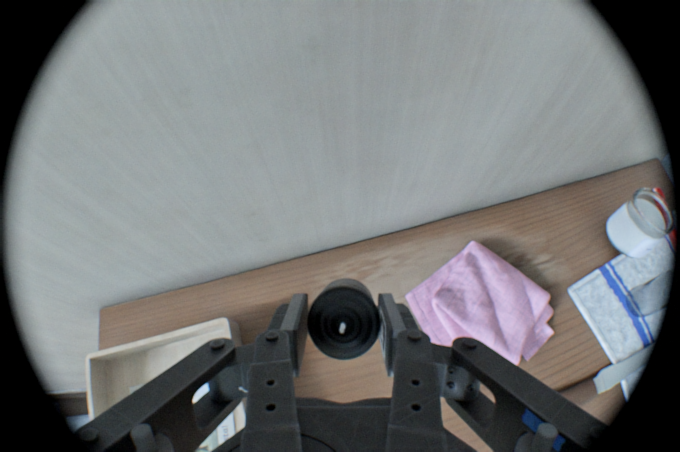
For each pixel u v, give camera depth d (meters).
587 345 0.292
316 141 0.196
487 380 0.083
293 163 0.209
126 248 0.244
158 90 0.135
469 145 0.247
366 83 0.166
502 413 0.077
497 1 0.136
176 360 0.304
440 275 0.330
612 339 0.288
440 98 0.191
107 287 0.298
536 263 0.340
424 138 0.224
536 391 0.074
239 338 0.310
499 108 0.214
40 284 0.253
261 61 0.138
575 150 0.307
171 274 0.311
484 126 0.229
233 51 0.130
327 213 0.285
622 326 0.293
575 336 0.298
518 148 0.272
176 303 0.339
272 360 0.092
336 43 0.140
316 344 0.134
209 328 0.299
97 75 0.117
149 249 0.256
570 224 0.361
